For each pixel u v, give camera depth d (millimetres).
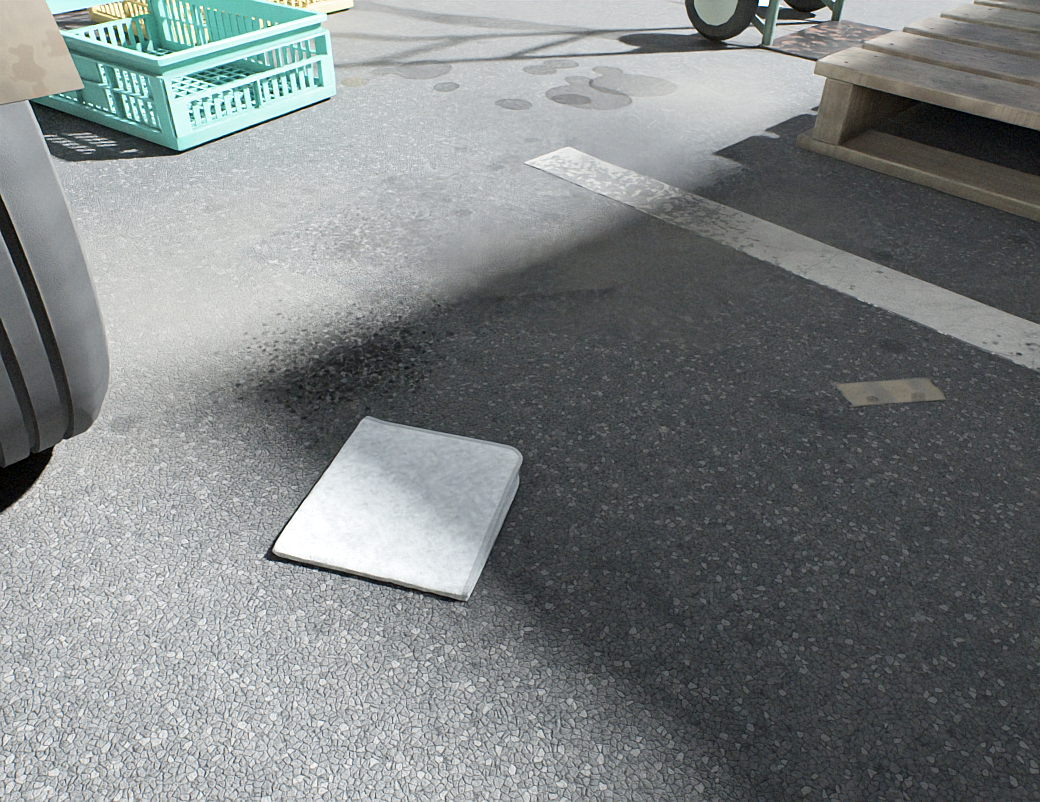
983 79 1266
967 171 1291
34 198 502
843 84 1316
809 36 1980
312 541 676
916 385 877
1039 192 1232
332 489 724
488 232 1142
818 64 1331
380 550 669
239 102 1407
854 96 1329
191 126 1337
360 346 916
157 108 1307
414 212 1191
